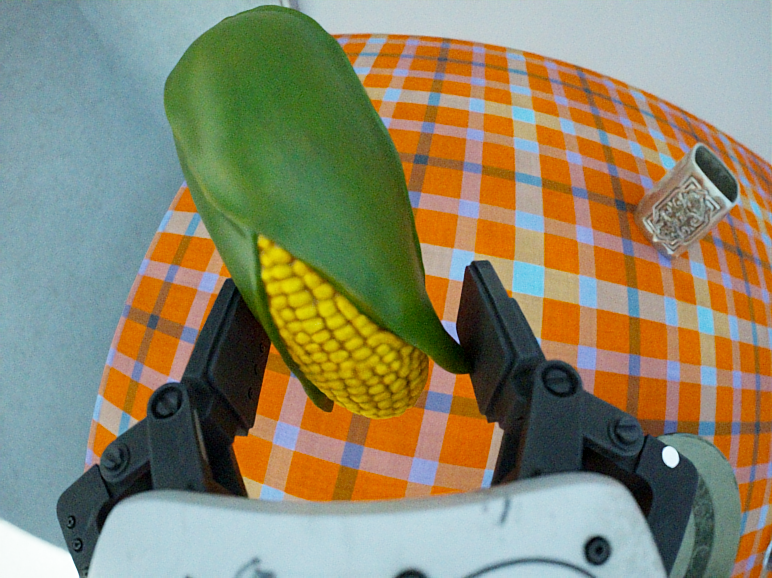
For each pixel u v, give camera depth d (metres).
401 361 0.083
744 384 0.195
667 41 0.270
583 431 0.056
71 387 0.611
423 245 0.289
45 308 0.524
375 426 0.236
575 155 0.320
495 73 0.388
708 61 0.249
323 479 0.223
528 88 0.372
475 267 0.092
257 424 0.242
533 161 0.318
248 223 0.061
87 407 0.666
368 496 0.216
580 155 0.319
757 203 0.277
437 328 0.087
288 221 0.062
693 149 0.185
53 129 0.442
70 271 0.598
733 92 0.260
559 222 0.287
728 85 0.257
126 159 0.716
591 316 0.250
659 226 0.247
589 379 0.231
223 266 0.301
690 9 0.195
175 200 0.345
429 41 0.435
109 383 0.264
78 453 0.606
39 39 0.289
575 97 0.364
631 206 0.289
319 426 0.239
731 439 0.178
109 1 0.358
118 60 0.538
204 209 0.068
